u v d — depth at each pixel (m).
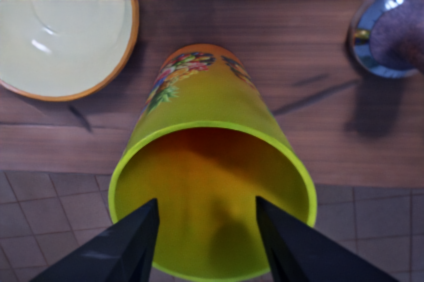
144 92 0.266
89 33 0.243
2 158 0.307
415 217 1.410
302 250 0.091
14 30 0.242
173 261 0.163
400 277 1.532
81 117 0.281
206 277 0.159
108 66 0.217
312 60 0.241
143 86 0.264
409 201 1.386
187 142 0.247
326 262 0.085
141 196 0.180
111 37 0.235
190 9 0.238
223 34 0.242
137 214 0.122
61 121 0.285
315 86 0.247
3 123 0.293
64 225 1.668
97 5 0.237
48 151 0.298
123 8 0.225
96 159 0.295
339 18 0.228
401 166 0.262
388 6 0.209
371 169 0.266
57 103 0.279
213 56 0.215
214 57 0.213
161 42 0.250
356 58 0.228
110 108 0.275
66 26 0.246
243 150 0.221
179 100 0.154
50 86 0.227
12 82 0.222
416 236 1.443
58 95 0.220
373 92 0.244
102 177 1.533
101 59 0.232
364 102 0.247
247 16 0.235
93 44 0.242
